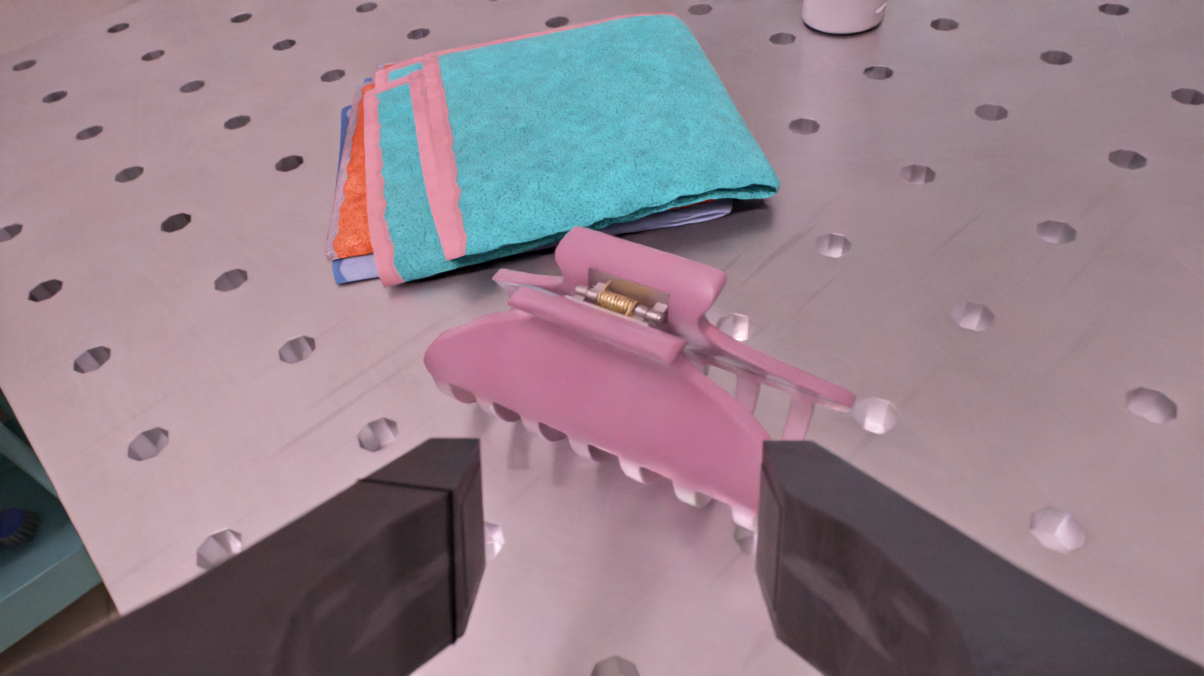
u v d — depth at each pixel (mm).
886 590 98
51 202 336
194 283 291
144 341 273
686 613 189
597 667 186
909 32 359
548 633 189
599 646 186
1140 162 286
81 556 973
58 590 974
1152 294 241
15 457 905
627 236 284
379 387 248
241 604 87
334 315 272
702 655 182
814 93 334
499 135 302
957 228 269
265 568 94
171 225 323
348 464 229
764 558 130
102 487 233
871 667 102
